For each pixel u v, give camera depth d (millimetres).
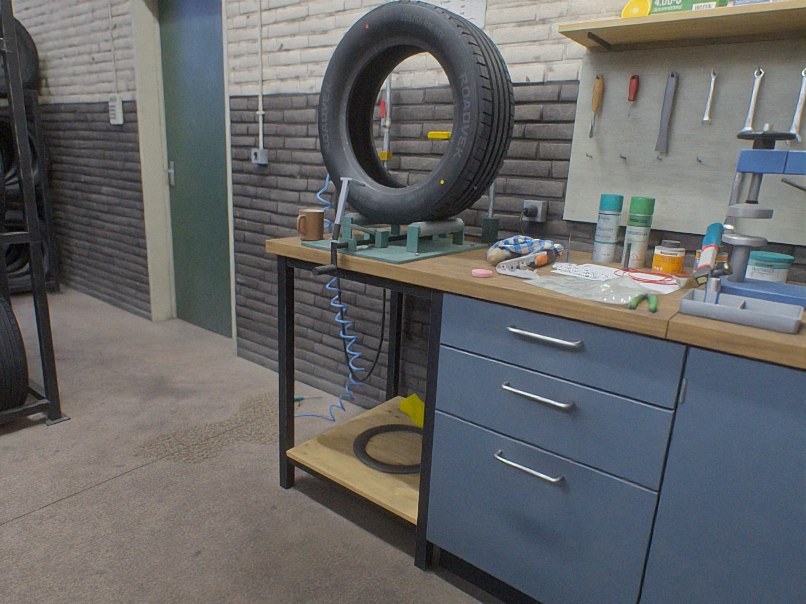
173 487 1936
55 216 4443
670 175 1617
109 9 3380
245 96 2758
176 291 3787
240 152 2853
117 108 3487
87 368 2919
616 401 1149
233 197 2956
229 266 3353
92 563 1567
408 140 2197
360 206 1705
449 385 1411
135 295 3841
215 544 1667
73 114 3950
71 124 3986
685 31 1460
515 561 1379
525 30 1825
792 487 979
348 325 2388
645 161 1652
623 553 1198
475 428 1384
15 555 1582
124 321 3727
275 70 2591
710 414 1041
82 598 1445
